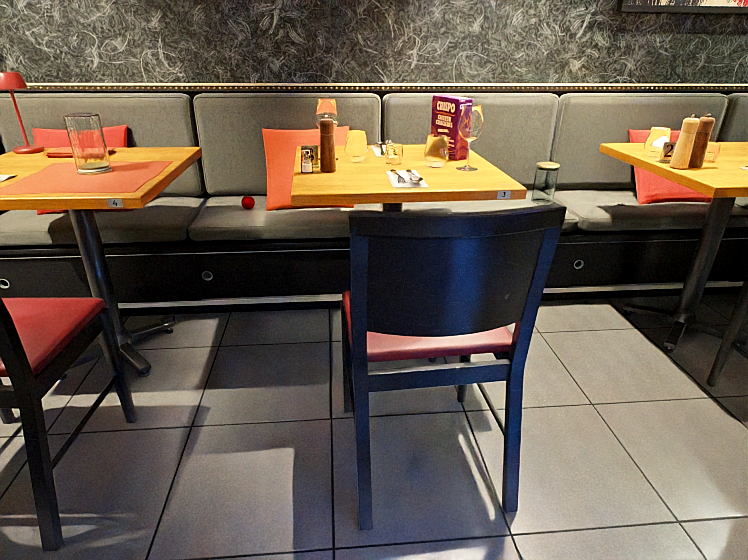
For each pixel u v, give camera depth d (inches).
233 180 91.38
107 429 62.74
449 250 37.85
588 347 80.42
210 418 64.71
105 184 57.56
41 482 45.92
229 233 80.05
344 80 91.66
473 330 43.35
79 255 80.35
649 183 90.83
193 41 86.59
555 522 51.13
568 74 94.76
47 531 47.06
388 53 90.26
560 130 93.06
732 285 94.67
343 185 58.06
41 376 45.99
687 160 66.08
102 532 49.69
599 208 88.18
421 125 89.96
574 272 91.09
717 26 93.27
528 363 76.30
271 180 85.73
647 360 77.27
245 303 87.01
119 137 84.03
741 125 95.39
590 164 96.20
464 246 37.74
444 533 49.89
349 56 89.91
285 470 57.01
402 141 90.95
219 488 54.66
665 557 47.75
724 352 68.70
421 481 55.74
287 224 80.90
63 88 84.82
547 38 91.54
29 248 79.10
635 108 92.07
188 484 55.11
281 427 63.32
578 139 93.75
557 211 39.03
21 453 59.02
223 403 67.39
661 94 92.27
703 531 50.33
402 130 90.05
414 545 48.68
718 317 89.53
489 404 56.02
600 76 95.46
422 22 88.48
